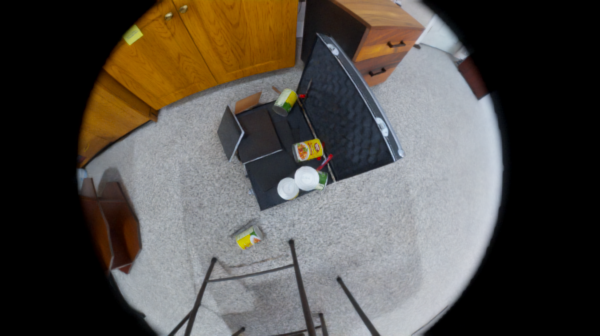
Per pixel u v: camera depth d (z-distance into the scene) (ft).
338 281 2.128
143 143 2.556
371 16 1.090
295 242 2.328
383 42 1.362
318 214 2.405
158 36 1.120
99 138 1.893
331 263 2.273
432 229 2.356
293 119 2.312
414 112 2.760
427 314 1.952
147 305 1.918
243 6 1.232
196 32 1.354
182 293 2.087
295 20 1.604
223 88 2.755
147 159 2.501
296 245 2.320
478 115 2.933
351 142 1.675
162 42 1.239
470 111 2.918
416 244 2.312
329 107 1.770
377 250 2.307
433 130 2.708
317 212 2.409
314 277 2.230
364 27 1.134
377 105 1.204
